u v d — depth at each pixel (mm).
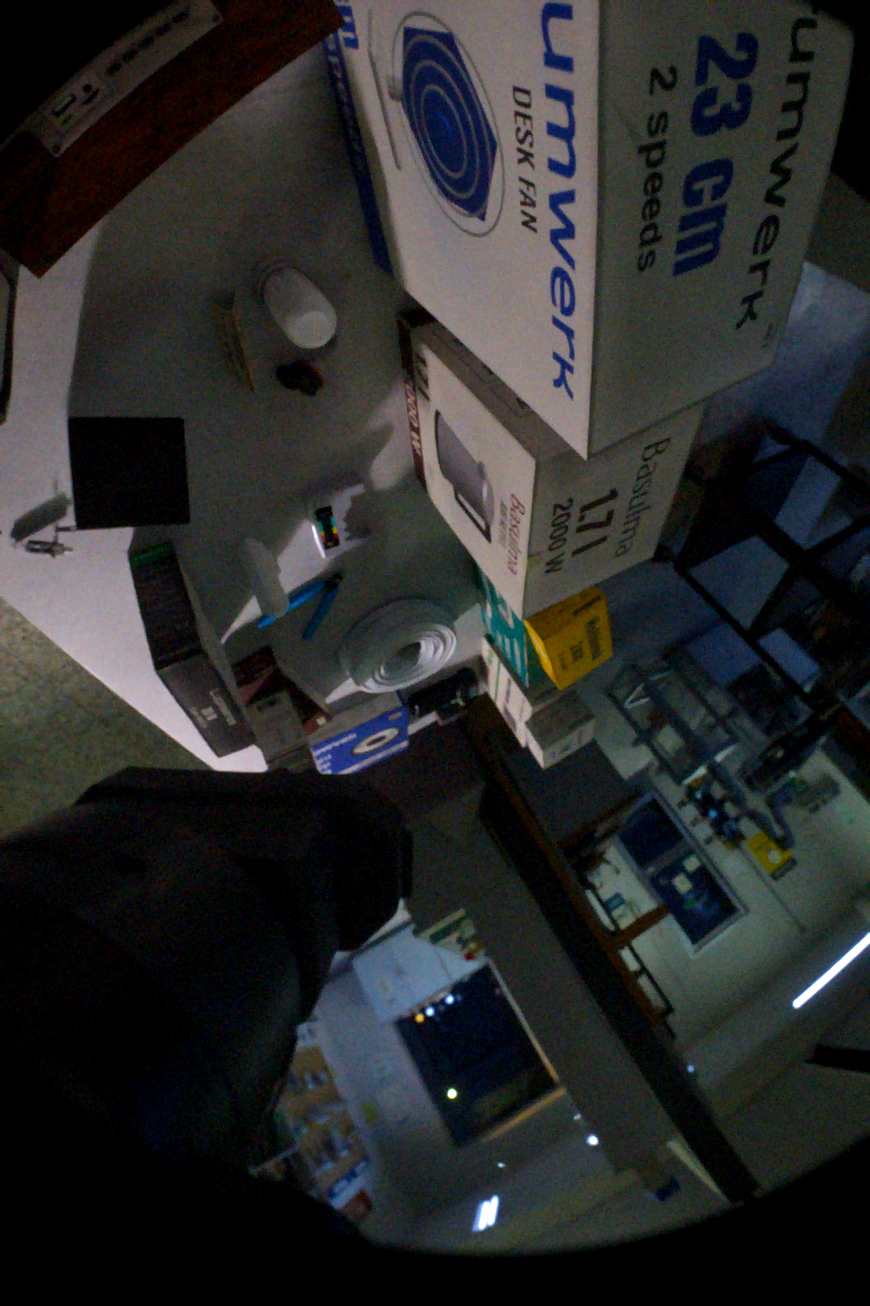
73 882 93
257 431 532
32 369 390
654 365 294
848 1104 2703
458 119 256
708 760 3722
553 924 2101
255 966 110
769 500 2796
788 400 2601
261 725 726
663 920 6929
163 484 455
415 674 896
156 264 390
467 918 2392
